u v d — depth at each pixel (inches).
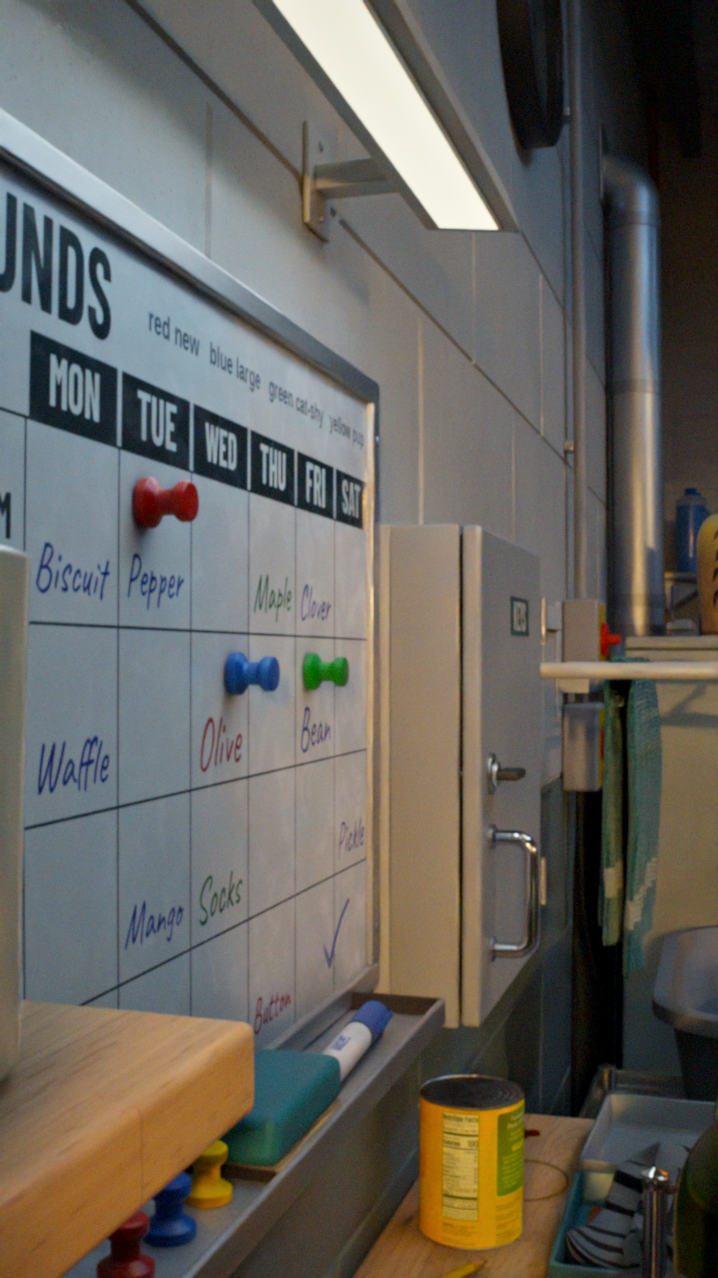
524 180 63.36
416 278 42.11
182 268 22.72
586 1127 45.29
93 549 19.99
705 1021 49.74
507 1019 57.75
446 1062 46.02
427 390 43.41
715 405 156.86
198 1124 9.82
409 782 36.57
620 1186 37.33
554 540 71.93
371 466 34.39
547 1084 69.64
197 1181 20.57
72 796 19.33
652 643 78.70
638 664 48.99
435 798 36.33
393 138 27.33
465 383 49.32
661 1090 69.33
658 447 97.33
